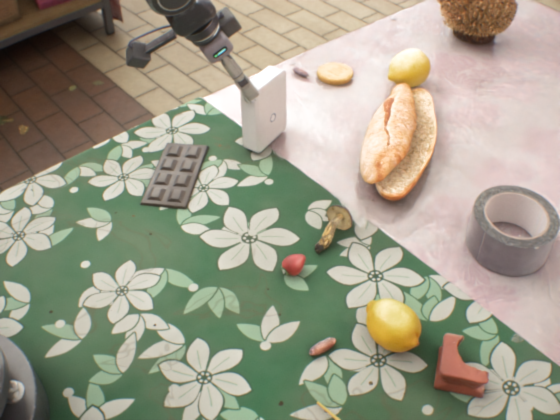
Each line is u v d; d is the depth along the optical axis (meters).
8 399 0.586
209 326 0.707
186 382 0.656
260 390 0.647
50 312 0.723
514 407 0.622
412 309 0.717
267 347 0.685
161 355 0.680
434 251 0.782
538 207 0.764
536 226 0.777
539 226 0.770
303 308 0.722
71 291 0.745
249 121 0.880
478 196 0.774
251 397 0.642
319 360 0.673
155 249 0.790
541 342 0.680
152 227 0.818
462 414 0.620
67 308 0.727
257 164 0.903
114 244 0.797
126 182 0.881
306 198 0.852
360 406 0.632
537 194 0.775
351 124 0.969
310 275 0.757
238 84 0.797
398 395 0.640
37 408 0.588
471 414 0.620
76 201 0.856
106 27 2.788
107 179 0.886
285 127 0.949
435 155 0.914
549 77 1.064
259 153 0.920
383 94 1.026
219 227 0.816
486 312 0.711
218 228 0.815
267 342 0.690
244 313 0.719
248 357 0.677
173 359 0.677
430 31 1.177
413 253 0.781
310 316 0.714
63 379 0.658
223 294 0.738
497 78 1.060
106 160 0.917
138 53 0.727
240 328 0.704
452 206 0.838
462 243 0.790
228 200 0.852
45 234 0.812
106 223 0.824
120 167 0.905
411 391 0.642
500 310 0.714
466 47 1.134
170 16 0.671
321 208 0.838
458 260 0.770
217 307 0.725
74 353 0.682
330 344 0.678
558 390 0.633
